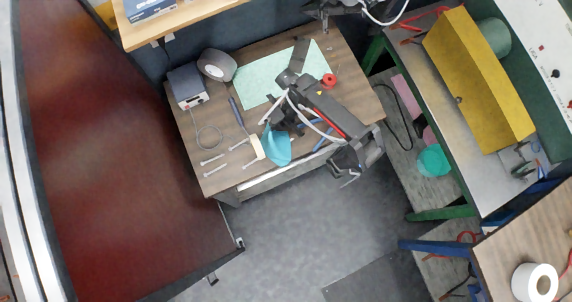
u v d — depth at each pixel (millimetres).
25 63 394
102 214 476
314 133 1262
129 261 496
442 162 1887
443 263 1766
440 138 1289
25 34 414
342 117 838
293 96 935
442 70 1266
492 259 1103
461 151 1249
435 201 1848
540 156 1246
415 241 1752
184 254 801
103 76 727
